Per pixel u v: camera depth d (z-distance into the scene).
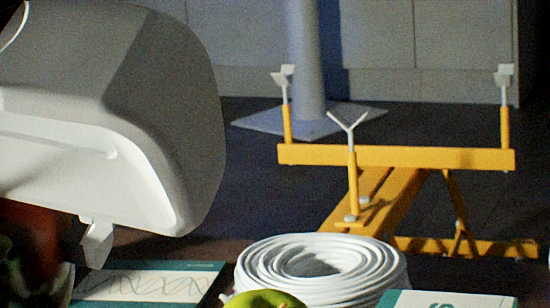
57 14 0.382
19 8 0.397
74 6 0.385
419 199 3.482
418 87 4.567
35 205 0.448
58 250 0.447
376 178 2.262
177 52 0.376
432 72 4.522
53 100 0.356
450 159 2.275
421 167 2.302
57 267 0.447
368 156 2.333
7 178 0.409
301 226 3.345
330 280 1.028
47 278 0.443
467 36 4.350
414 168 2.302
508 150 2.228
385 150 2.316
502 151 2.233
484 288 1.116
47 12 0.383
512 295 1.095
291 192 3.645
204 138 0.389
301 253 1.108
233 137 4.309
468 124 4.211
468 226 2.578
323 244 1.120
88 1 0.387
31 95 0.357
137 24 0.379
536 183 3.531
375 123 4.328
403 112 4.444
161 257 1.265
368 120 4.377
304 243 1.120
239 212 3.506
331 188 3.649
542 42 4.753
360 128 4.280
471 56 4.368
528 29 4.460
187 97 0.374
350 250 1.099
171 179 0.375
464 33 4.351
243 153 4.099
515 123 4.172
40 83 0.359
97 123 0.358
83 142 0.385
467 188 3.540
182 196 0.382
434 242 2.828
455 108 4.436
